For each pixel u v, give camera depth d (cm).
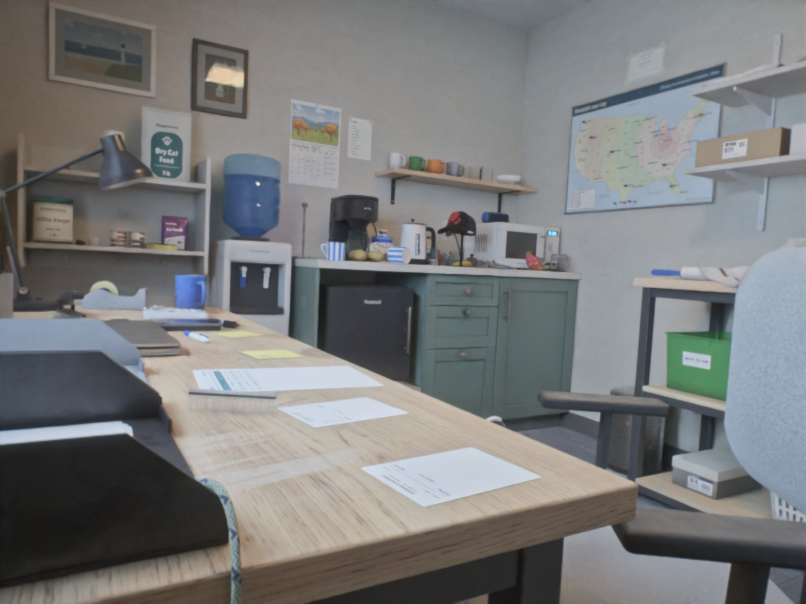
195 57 272.6
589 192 322.2
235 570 27.6
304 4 297.8
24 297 139.6
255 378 72.5
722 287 199.1
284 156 299.5
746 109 247.5
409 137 334.1
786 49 233.6
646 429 258.8
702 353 214.4
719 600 78.8
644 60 292.7
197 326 114.9
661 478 234.5
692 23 269.8
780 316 86.3
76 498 26.5
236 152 287.6
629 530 54.2
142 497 28.0
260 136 292.7
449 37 341.3
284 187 300.9
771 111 236.7
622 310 303.3
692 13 269.9
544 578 42.5
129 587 26.0
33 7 242.4
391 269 267.5
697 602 78.5
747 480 223.0
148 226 269.9
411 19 328.2
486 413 304.8
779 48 234.4
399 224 335.8
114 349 74.0
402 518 34.5
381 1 318.4
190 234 279.3
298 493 37.4
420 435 51.6
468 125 353.1
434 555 33.7
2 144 241.3
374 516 34.6
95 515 27.0
